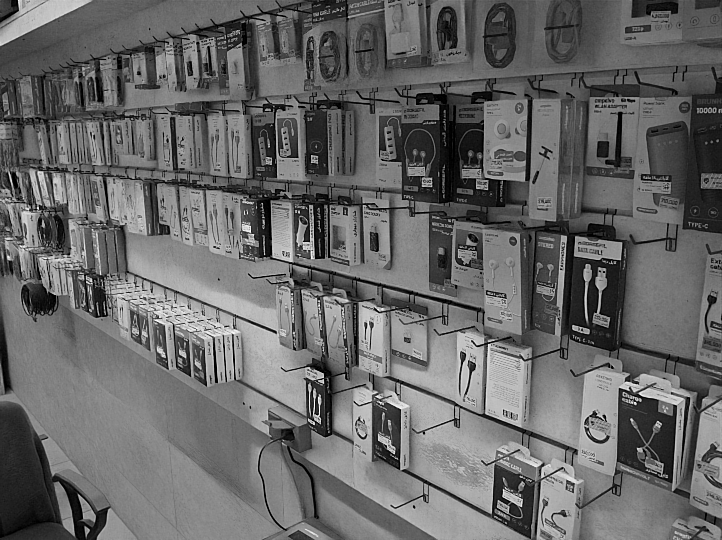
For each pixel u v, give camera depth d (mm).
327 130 1342
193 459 2342
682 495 940
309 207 1407
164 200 2020
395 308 1339
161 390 2478
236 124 1676
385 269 1363
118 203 2308
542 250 1022
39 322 3783
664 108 848
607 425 985
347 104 1381
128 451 2886
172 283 2184
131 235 2404
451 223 1191
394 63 1197
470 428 1243
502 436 1185
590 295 974
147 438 2674
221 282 1918
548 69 1008
